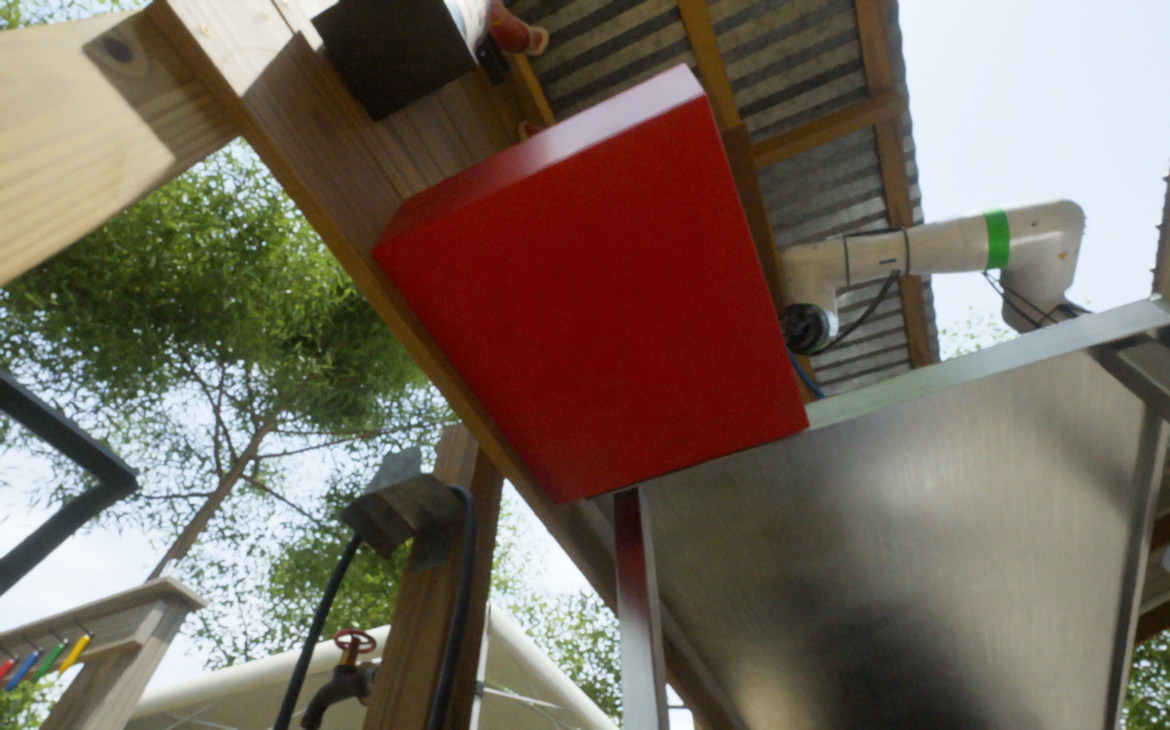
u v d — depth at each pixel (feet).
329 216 1.576
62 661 6.419
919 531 2.693
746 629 3.206
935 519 2.641
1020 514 2.615
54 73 1.051
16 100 0.973
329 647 10.014
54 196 0.974
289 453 33.258
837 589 2.973
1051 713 3.771
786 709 3.785
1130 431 2.310
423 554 2.810
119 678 5.967
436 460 3.349
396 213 1.905
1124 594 2.971
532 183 1.578
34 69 1.020
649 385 1.987
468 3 2.074
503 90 3.927
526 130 3.760
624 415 2.068
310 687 13.154
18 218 0.912
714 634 3.239
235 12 1.489
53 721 21.849
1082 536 2.702
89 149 1.061
